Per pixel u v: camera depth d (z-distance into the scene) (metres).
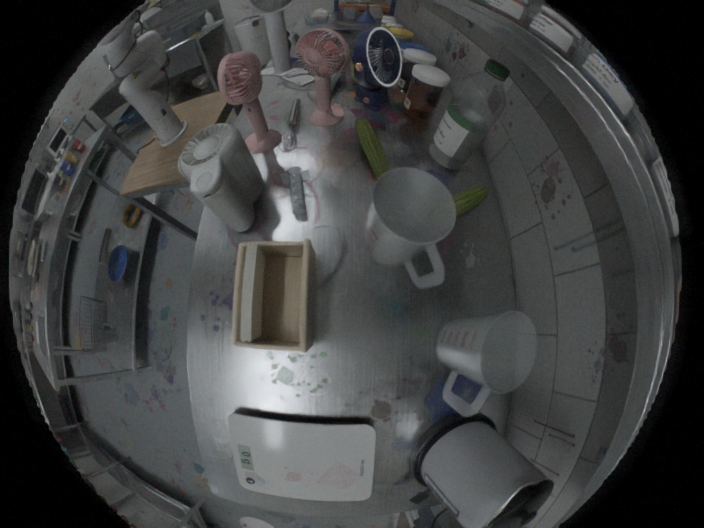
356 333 0.329
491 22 0.081
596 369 0.134
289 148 0.404
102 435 0.790
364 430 0.275
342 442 0.270
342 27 0.585
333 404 0.302
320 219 0.368
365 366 0.318
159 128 0.426
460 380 0.312
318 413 0.298
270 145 0.395
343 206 0.374
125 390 0.999
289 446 0.265
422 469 0.240
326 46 0.223
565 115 0.157
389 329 0.331
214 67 1.500
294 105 0.410
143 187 0.462
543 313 0.268
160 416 0.990
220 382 0.302
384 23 0.554
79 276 1.184
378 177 0.379
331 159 0.397
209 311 0.329
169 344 1.128
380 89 0.396
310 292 0.296
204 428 0.278
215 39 1.118
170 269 1.243
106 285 0.997
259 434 0.267
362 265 0.352
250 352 0.317
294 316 0.324
